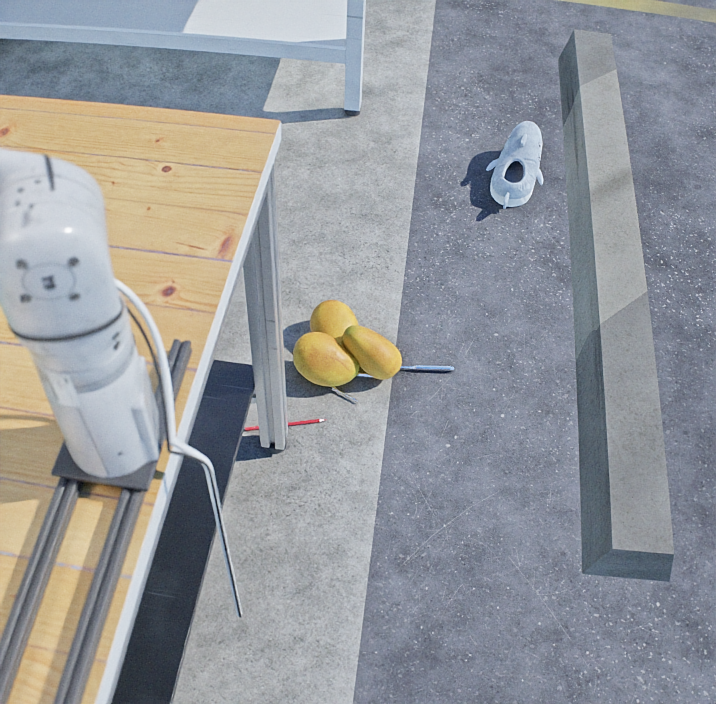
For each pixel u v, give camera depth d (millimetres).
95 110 1282
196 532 1499
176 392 963
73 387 754
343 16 2528
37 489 889
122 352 761
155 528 897
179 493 1544
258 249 1423
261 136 1253
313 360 1925
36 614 801
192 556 1471
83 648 768
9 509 873
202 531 1500
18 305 666
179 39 2470
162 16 2504
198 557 1470
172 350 982
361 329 1946
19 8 2528
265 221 1357
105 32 2476
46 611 808
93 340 717
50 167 659
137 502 864
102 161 1209
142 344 1012
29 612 786
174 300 1055
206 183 1187
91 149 1225
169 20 2491
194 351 1009
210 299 1058
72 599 817
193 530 1501
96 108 1285
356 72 2488
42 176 657
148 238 1118
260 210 1275
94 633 777
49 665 776
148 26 2469
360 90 2539
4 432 930
